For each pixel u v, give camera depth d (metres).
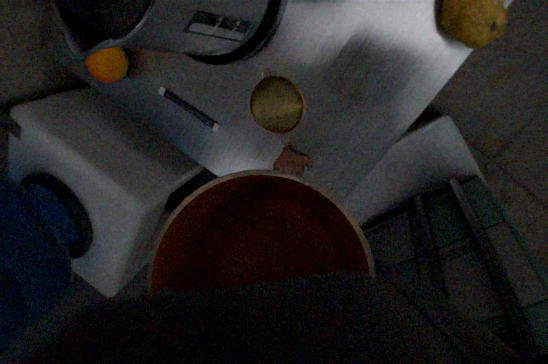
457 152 1.047
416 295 0.087
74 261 0.614
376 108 0.384
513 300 0.539
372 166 0.418
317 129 0.419
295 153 0.437
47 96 0.557
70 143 0.501
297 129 0.428
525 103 1.038
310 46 0.376
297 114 0.408
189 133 0.485
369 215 1.257
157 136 0.646
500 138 1.118
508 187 1.184
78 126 0.541
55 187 0.497
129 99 0.493
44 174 0.508
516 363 0.052
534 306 0.526
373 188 1.201
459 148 1.039
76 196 0.518
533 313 0.516
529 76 0.996
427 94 0.359
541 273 0.575
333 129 0.413
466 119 1.132
